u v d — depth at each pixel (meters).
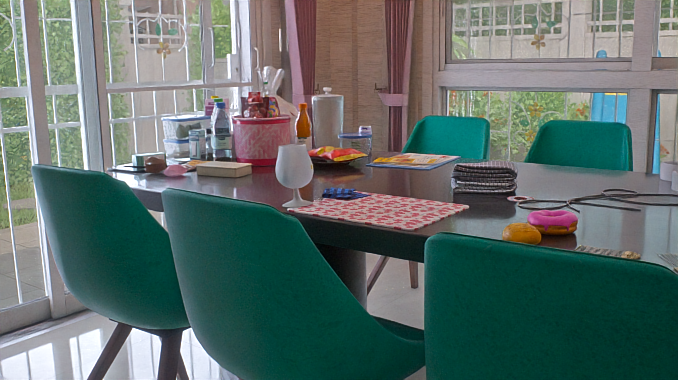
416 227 1.375
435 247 0.932
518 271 0.853
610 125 2.553
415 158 2.322
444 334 0.968
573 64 3.292
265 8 3.592
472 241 0.888
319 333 1.183
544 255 0.828
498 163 1.810
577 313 0.821
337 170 2.158
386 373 1.301
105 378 2.312
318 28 3.997
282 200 1.690
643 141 3.133
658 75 3.045
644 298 0.771
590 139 2.596
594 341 0.819
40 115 2.698
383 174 2.066
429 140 3.001
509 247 0.856
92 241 1.587
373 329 1.256
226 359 1.338
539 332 0.860
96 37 2.807
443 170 2.126
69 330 2.744
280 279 1.153
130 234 1.539
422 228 1.381
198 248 1.262
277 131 2.266
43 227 2.769
